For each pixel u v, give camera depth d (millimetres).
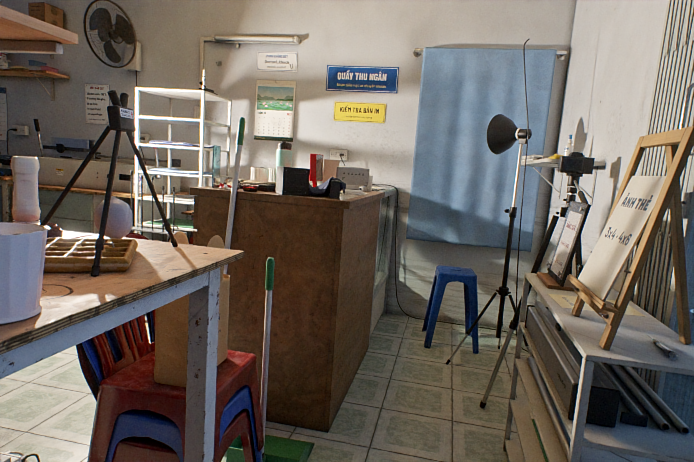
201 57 3432
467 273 2775
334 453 1694
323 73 3272
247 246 1794
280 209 1748
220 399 1191
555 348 1233
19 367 469
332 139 3316
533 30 2959
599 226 2004
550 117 2999
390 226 3264
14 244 443
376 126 3239
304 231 1738
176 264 745
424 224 3168
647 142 1069
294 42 3262
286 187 1757
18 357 467
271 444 1715
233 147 3481
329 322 1762
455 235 3113
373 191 2541
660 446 954
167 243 913
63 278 621
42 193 3190
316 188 1906
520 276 3159
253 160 3460
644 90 1672
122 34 3276
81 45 3642
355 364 2299
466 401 2155
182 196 3143
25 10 3707
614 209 1138
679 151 901
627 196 1090
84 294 560
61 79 3716
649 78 1640
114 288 592
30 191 884
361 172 2114
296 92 3329
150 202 3163
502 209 3060
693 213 1269
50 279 612
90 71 3653
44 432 1701
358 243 2051
